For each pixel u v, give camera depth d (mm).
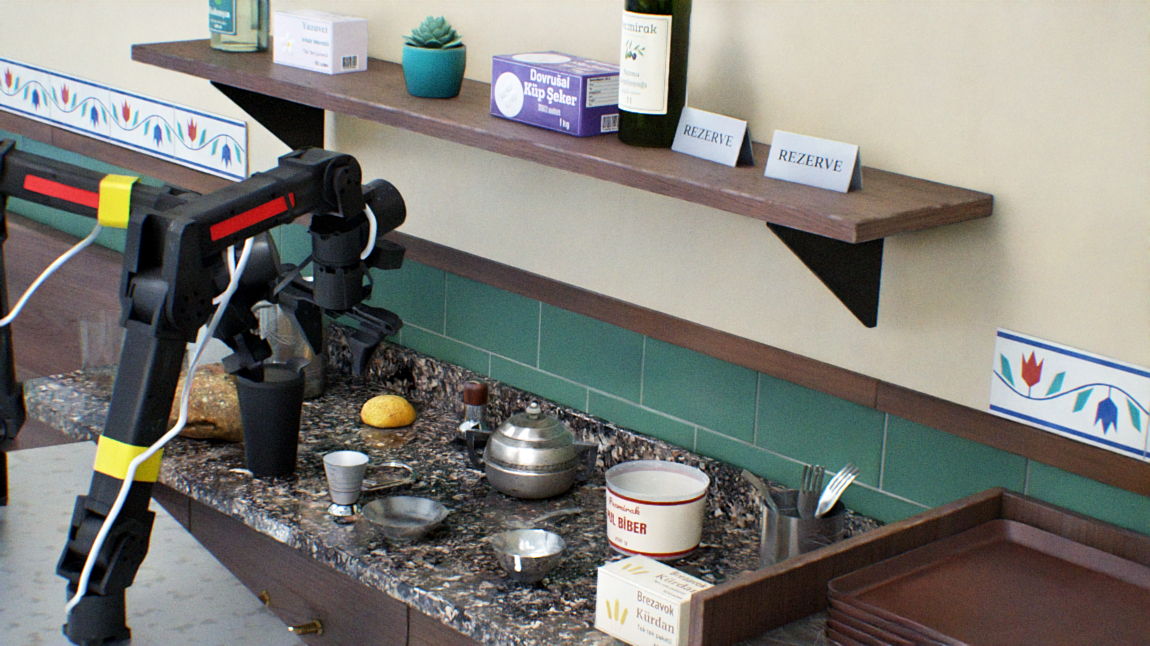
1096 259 2222
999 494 2325
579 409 2855
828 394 2525
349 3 3084
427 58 2703
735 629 2048
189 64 2964
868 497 2505
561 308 2839
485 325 2972
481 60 2890
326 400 3056
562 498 2706
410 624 2452
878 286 2426
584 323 2821
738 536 2603
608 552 2534
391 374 3105
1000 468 2356
